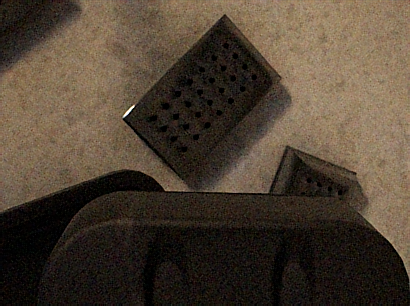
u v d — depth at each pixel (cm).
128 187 36.5
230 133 39.5
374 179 42.3
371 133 42.0
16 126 36.1
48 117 36.5
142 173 36.4
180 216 13.5
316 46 40.5
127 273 13.4
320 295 13.8
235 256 13.6
